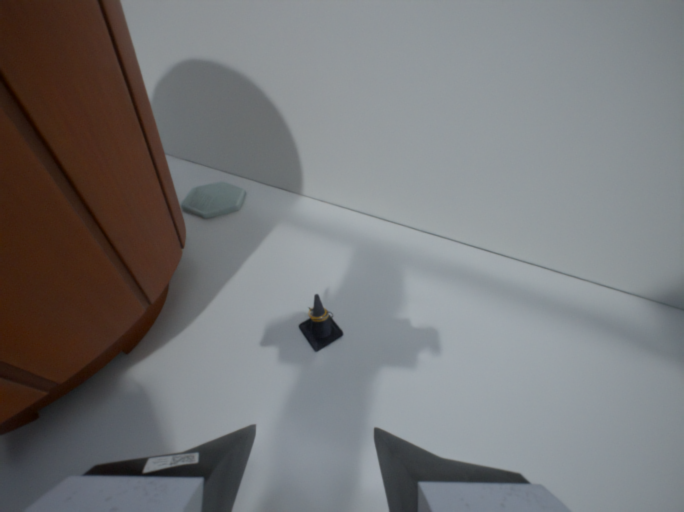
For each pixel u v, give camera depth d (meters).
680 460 0.202
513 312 0.297
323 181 0.423
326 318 0.248
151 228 0.188
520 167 0.292
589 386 0.240
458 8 0.234
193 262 0.331
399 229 0.402
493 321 0.287
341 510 0.173
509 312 0.297
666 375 0.251
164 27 0.372
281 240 0.370
